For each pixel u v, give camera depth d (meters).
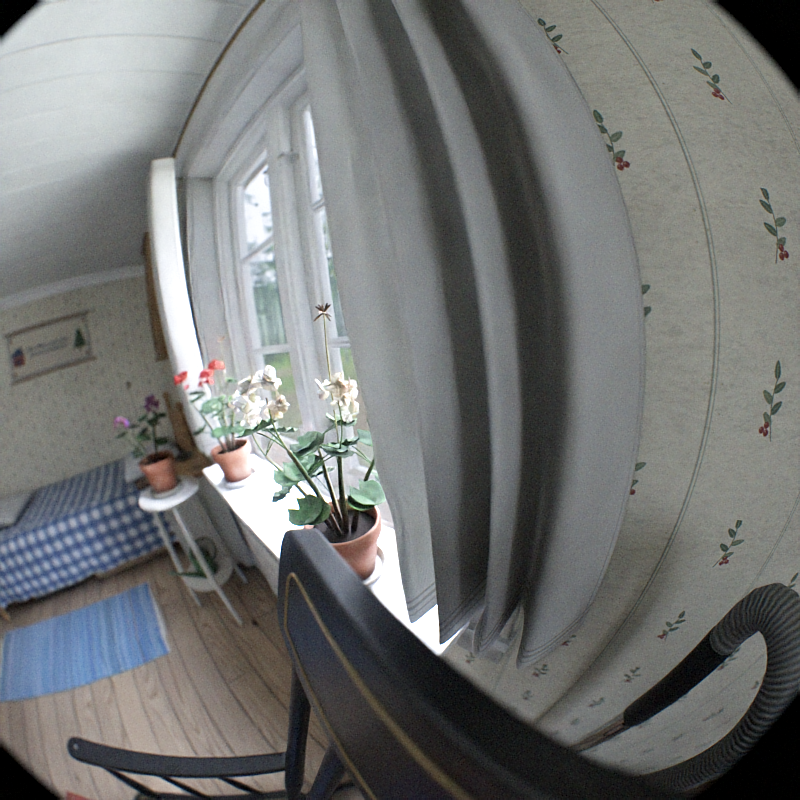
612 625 0.197
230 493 0.763
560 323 0.157
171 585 1.216
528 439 0.183
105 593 1.013
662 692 0.081
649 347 0.155
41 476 1.301
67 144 0.360
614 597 0.197
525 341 0.163
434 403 0.176
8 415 1.076
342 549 0.378
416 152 0.145
